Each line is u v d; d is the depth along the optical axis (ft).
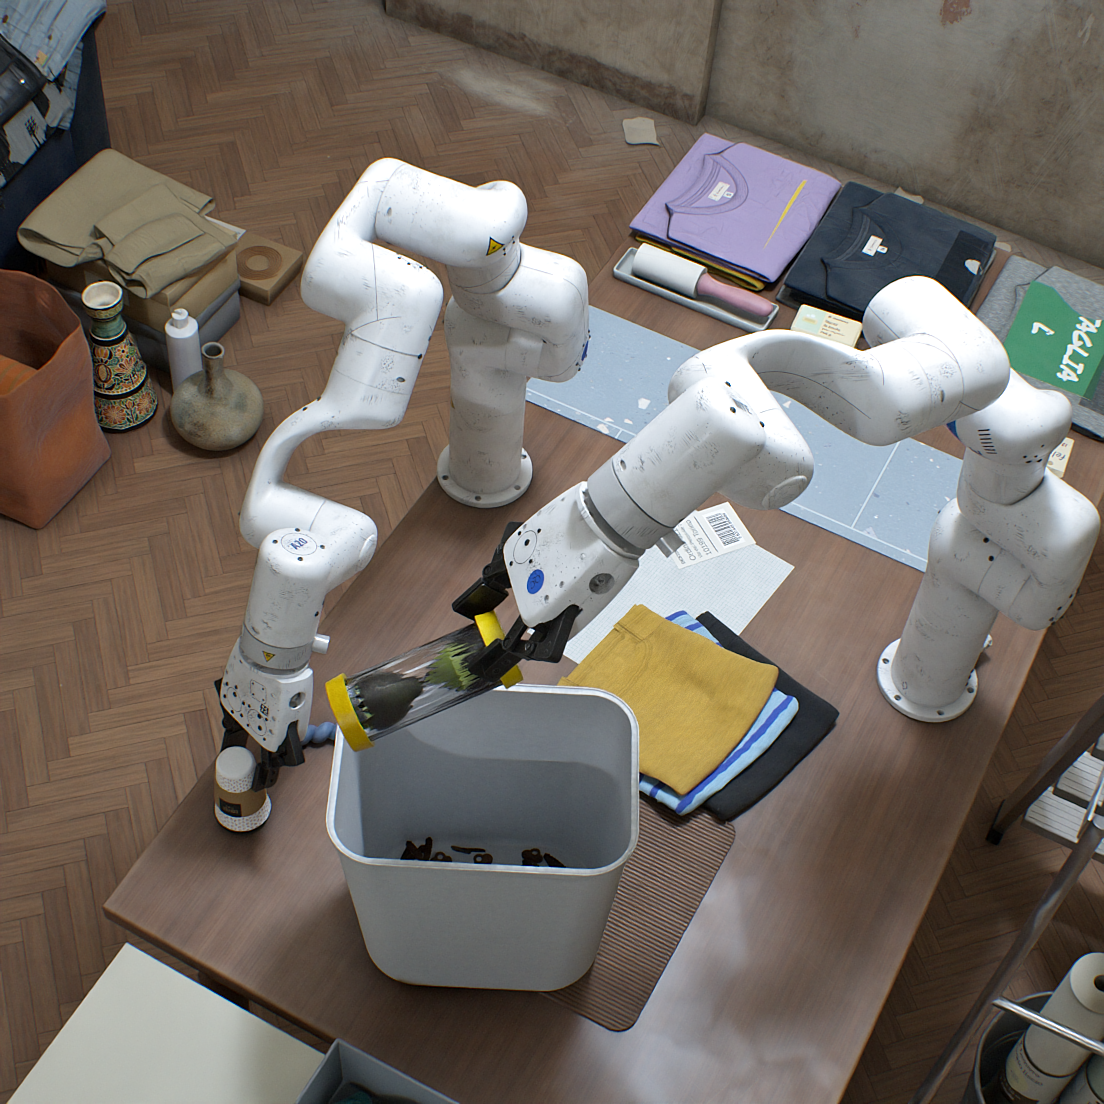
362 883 5.250
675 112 13.075
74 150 11.268
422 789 5.968
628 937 6.068
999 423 5.183
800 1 12.051
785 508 7.400
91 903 8.635
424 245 5.703
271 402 10.921
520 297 6.225
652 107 13.145
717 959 6.052
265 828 6.237
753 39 12.473
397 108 12.948
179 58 13.179
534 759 5.808
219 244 10.459
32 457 9.743
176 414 10.413
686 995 5.955
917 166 12.581
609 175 12.620
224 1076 5.629
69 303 10.950
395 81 13.166
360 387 5.528
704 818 6.400
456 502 7.287
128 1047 5.661
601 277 8.248
